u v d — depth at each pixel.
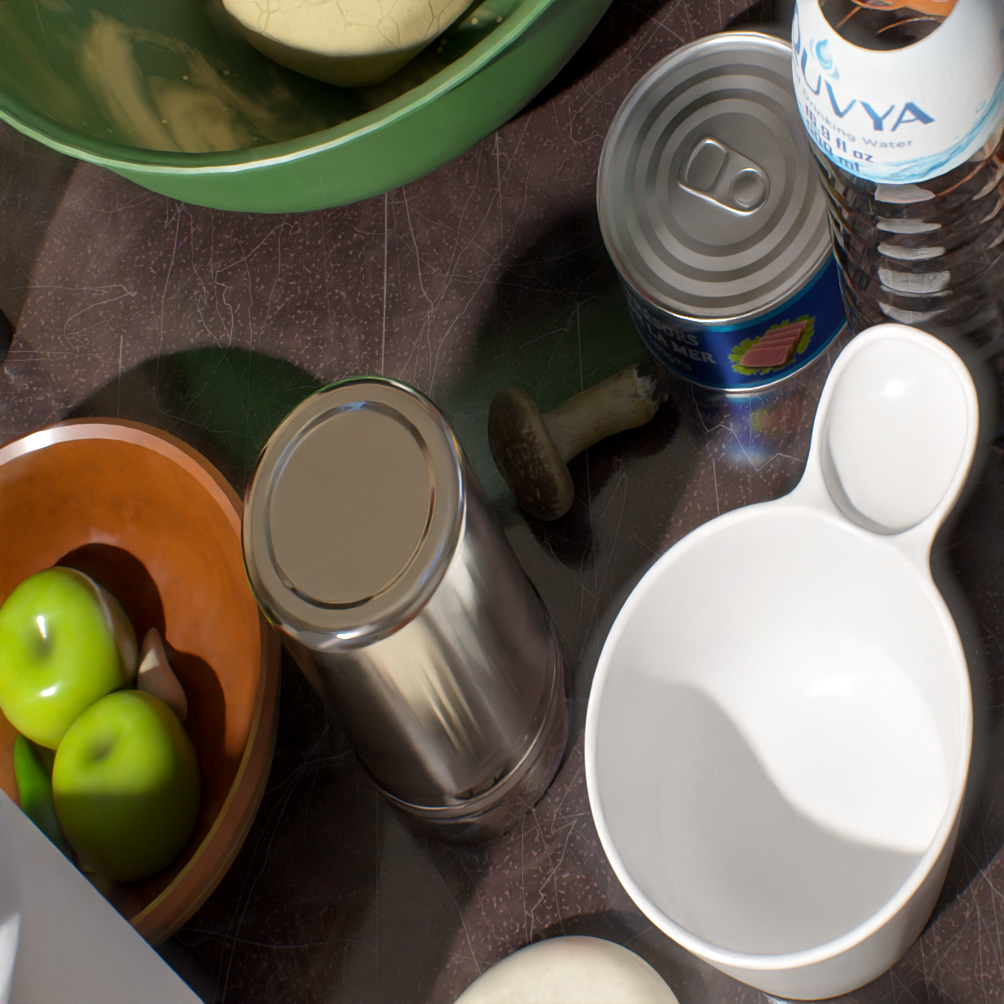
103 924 0.677
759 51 0.878
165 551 0.882
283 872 0.856
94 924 0.669
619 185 0.873
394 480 0.750
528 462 0.855
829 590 0.805
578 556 0.871
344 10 0.922
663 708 0.810
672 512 0.869
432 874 0.844
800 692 0.827
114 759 0.831
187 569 0.879
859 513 0.786
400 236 0.932
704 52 0.883
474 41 0.948
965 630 0.830
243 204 0.871
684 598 0.798
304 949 0.845
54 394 0.943
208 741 0.868
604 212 0.870
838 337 0.876
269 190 0.856
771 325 0.850
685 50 0.884
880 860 0.804
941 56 0.706
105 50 0.955
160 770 0.832
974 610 0.832
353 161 0.843
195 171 0.824
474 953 0.831
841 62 0.712
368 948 0.840
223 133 0.940
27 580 0.866
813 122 0.733
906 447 0.790
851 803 0.812
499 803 0.827
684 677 0.814
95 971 0.662
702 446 0.875
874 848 0.805
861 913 0.798
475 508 0.753
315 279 0.934
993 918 0.796
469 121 0.855
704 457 0.873
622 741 0.790
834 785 0.815
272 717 0.815
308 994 0.839
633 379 0.869
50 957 0.638
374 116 0.818
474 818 0.828
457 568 0.743
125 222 0.962
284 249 0.941
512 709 0.803
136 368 0.938
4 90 0.858
